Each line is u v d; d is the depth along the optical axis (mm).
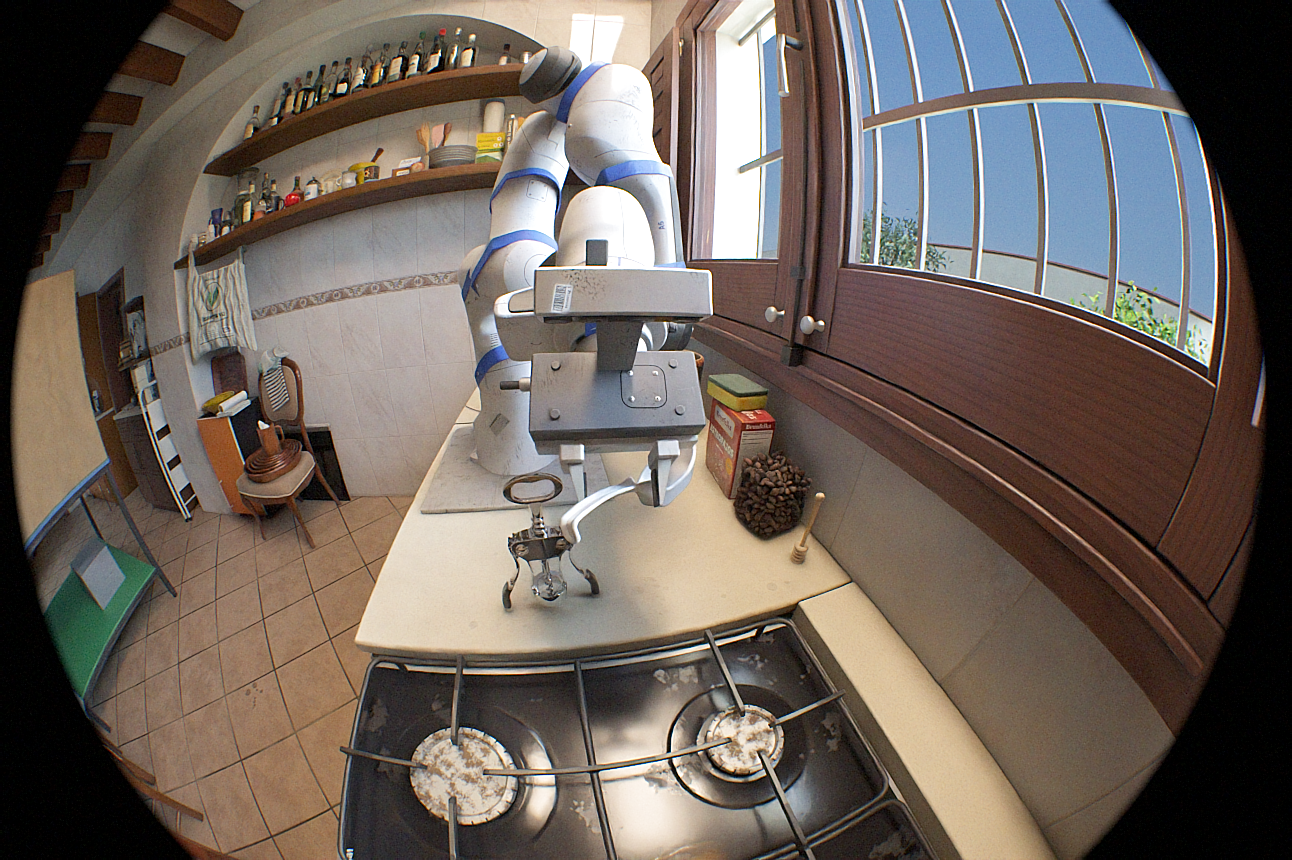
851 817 124
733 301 651
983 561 210
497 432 573
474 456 625
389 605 321
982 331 201
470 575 390
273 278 1203
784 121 394
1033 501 154
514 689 280
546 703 271
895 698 224
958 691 193
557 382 225
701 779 200
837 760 195
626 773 208
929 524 282
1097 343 97
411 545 420
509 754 210
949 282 232
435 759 181
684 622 349
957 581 236
